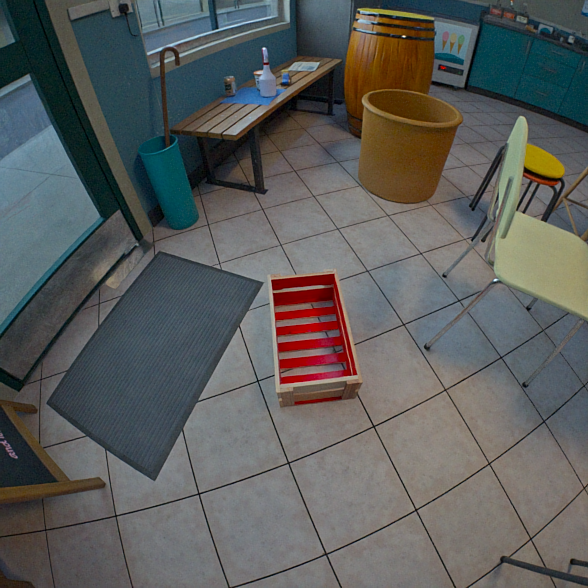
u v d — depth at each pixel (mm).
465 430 932
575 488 761
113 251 1350
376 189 1653
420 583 659
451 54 2748
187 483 848
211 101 1620
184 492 830
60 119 862
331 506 813
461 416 964
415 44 1474
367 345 1139
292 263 1387
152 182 1307
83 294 1243
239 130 1275
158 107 1282
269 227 1535
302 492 840
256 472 876
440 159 1441
